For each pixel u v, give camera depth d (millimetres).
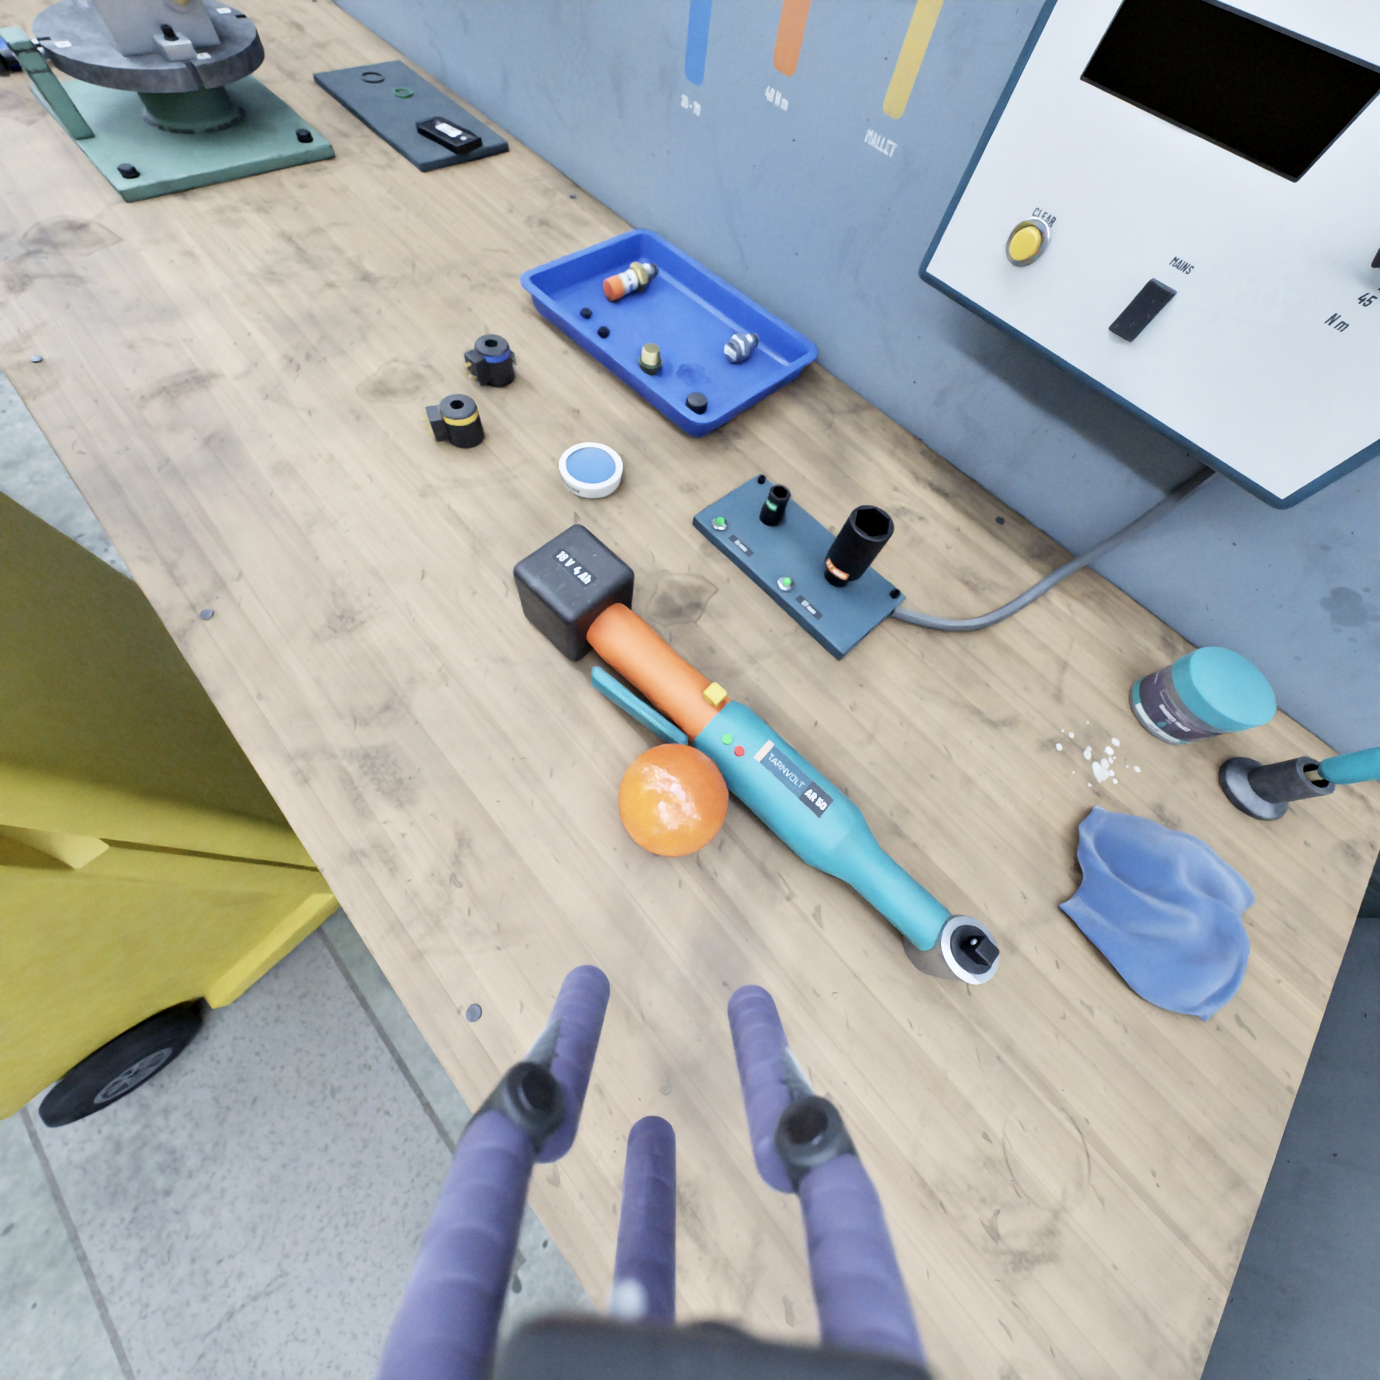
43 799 454
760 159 564
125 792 524
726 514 515
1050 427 509
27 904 531
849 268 561
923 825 417
